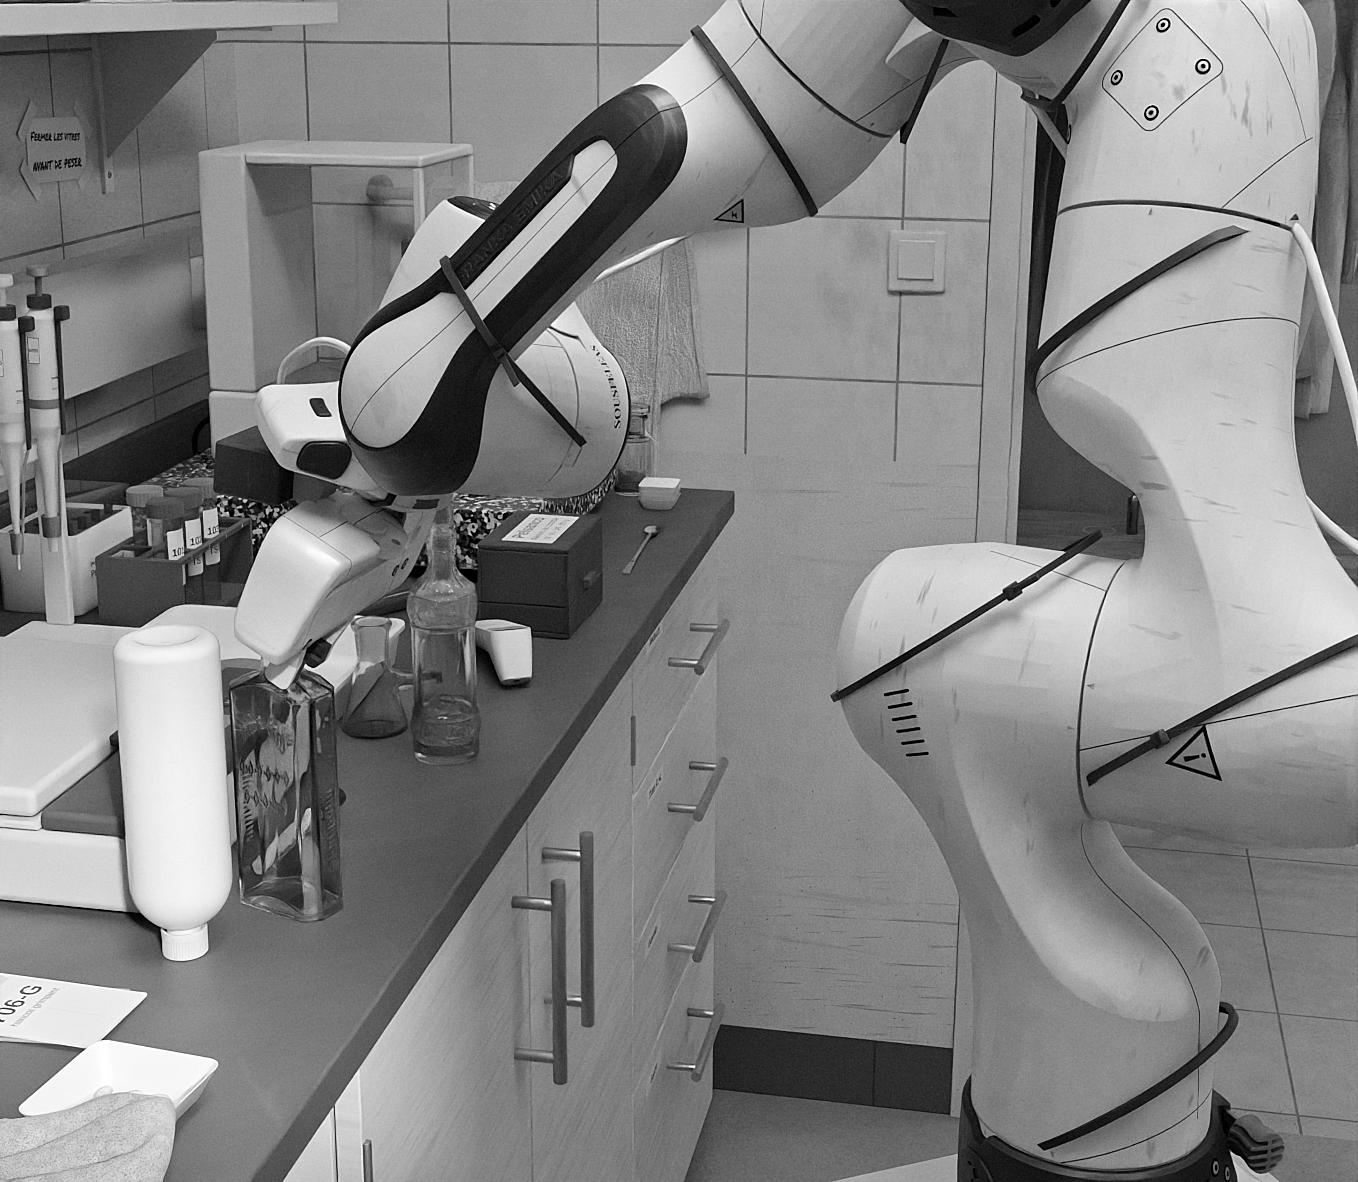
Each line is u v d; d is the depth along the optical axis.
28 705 1.448
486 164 2.609
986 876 0.863
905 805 2.719
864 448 2.605
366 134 2.630
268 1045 1.151
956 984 2.765
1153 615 0.817
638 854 2.075
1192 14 0.832
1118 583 0.840
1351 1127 2.797
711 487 2.659
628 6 2.521
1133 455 0.825
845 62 0.977
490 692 1.734
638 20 2.523
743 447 2.637
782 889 2.787
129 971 1.237
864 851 2.748
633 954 2.079
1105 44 0.854
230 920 1.305
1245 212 0.821
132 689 1.189
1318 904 3.485
